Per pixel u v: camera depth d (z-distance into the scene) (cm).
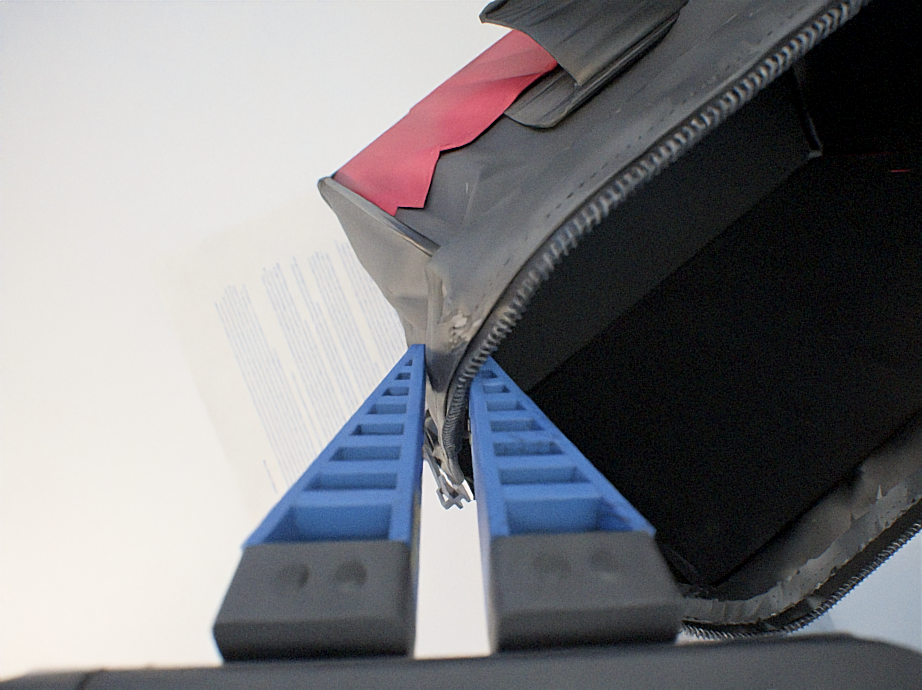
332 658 6.5
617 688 5.1
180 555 49.6
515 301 9.9
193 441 49.6
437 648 48.9
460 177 15.2
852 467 20.3
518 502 8.1
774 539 19.9
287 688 5.1
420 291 15.0
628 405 31.6
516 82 18.6
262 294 49.4
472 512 48.9
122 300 49.8
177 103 49.7
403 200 18.7
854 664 5.3
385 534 8.3
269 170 49.4
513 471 8.9
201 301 49.6
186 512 49.6
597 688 5.1
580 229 9.3
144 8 49.8
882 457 19.6
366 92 49.2
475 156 15.9
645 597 6.3
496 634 6.5
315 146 49.3
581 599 6.3
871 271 27.5
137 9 49.8
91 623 49.9
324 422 49.2
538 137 14.5
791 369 26.0
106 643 49.8
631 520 7.5
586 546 7.1
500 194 12.6
